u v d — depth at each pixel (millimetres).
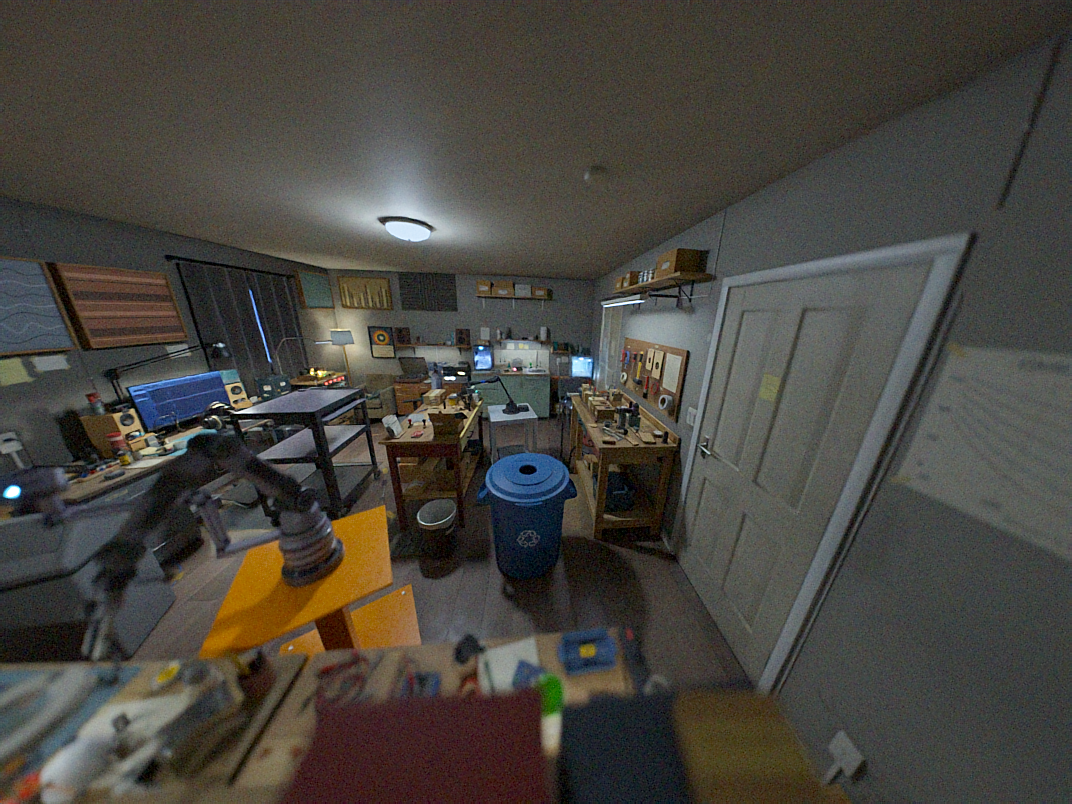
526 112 830
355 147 1026
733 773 263
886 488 800
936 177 687
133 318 1940
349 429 2485
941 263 676
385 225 1869
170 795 345
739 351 1397
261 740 579
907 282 753
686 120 837
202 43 605
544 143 981
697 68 657
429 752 273
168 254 2142
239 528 2100
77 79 684
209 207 1635
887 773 769
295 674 701
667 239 2085
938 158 682
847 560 900
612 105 790
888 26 526
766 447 1240
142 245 2014
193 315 2365
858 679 856
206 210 1685
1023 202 555
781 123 825
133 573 582
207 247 2459
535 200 1474
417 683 665
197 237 2326
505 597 1671
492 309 4420
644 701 351
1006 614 577
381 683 688
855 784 848
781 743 284
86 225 1727
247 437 2292
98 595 544
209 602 1551
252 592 961
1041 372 539
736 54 615
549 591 1718
